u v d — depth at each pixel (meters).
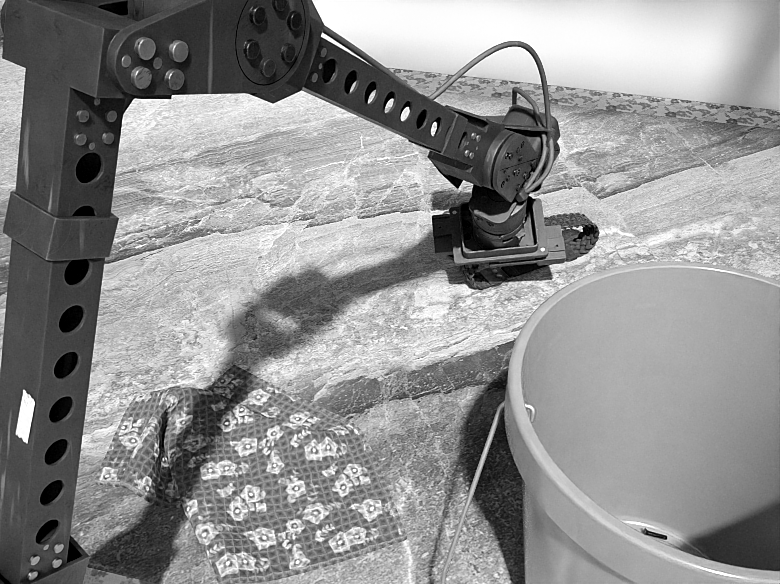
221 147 1.268
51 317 0.420
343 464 0.818
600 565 0.494
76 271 0.446
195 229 1.113
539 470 0.484
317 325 0.972
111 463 0.821
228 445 0.822
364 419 0.865
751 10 1.264
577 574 0.525
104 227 0.423
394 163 1.233
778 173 1.208
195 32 0.394
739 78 1.334
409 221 1.124
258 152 1.257
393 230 1.109
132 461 0.788
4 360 0.444
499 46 0.735
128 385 0.903
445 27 1.398
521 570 0.735
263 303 1.001
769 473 0.660
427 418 0.866
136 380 0.908
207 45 0.404
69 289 0.423
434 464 0.822
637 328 0.644
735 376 0.650
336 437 0.831
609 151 1.255
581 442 0.699
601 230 1.107
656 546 0.440
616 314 0.632
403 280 1.032
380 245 1.085
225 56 0.416
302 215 1.136
